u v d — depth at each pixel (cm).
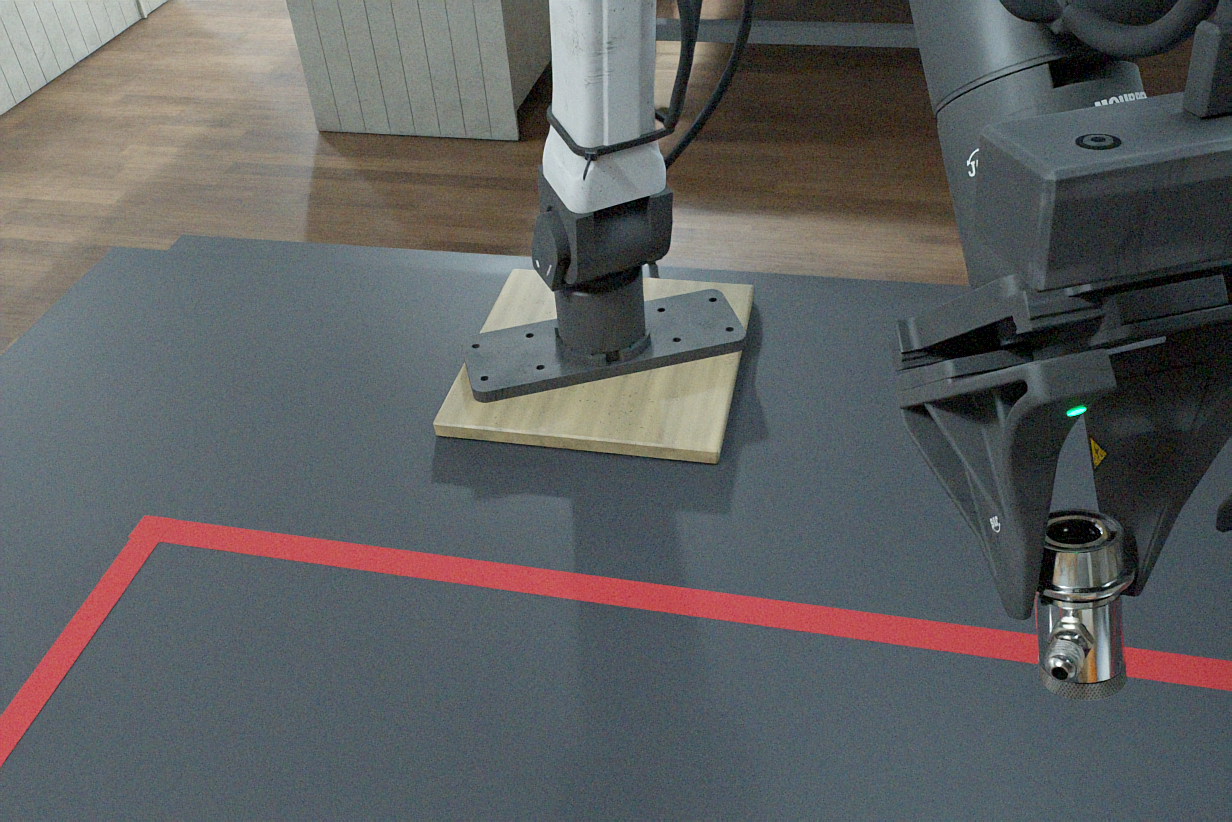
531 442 74.8
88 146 324.1
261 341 86.6
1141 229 21.6
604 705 58.8
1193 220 21.7
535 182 290.6
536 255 74.4
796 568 65.3
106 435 78.8
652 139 65.5
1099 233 21.4
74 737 59.2
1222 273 28.1
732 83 330.8
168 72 364.1
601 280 74.6
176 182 303.1
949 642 60.5
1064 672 34.2
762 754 55.9
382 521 70.4
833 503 69.2
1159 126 21.9
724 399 75.6
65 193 302.0
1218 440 31.9
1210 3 22.2
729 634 61.9
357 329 87.1
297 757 57.4
